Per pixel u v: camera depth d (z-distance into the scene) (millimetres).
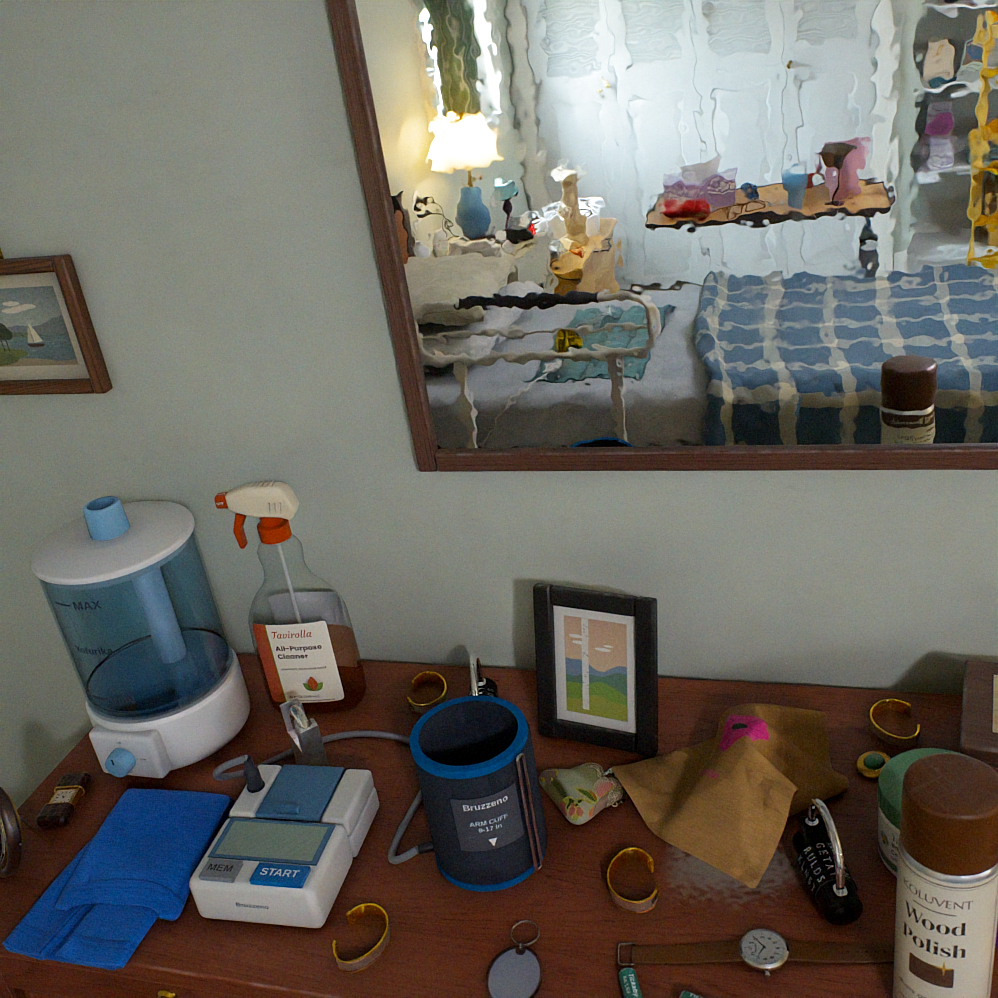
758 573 1143
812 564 1120
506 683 1249
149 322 1206
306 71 1020
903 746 1060
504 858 963
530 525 1194
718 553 1145
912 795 716
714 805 981
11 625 1517
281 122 1051
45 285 1213
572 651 1115
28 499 1390
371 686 1282
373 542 1267
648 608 1052
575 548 1192
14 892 1062
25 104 1119
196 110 1070
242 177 1091
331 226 1089
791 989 844
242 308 1164
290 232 1105
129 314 1209
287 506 1139
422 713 1218
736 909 919
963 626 1106
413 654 1333
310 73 1020
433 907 969
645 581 1187
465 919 952
